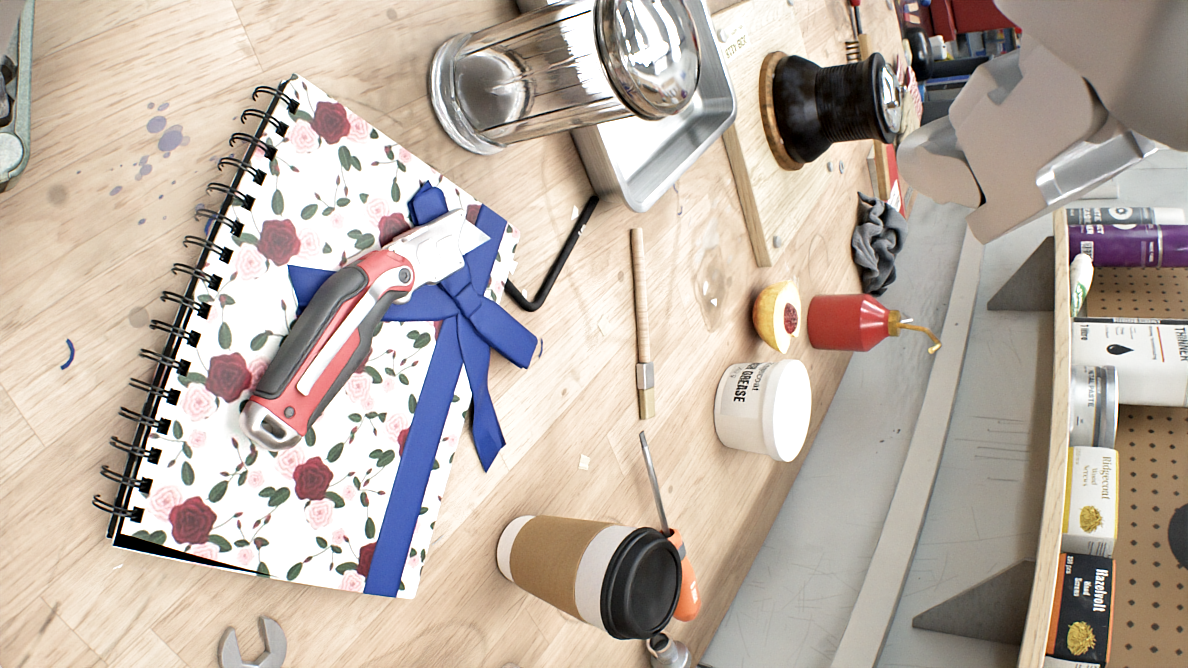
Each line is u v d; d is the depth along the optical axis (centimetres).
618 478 51.0
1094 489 49.3
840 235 91.9
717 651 64.9
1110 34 5.7
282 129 27.9
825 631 62.1
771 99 65.1
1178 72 5.4
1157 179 108.3
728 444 63.5
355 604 33.0
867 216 97.5
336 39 31.0
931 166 13.2
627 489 51.9
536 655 44.2
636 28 27.7
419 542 34.6
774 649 62.6
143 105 24.0
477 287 37.4
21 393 20.7
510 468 41.9
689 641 61.3
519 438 42.5
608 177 45.2
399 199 33.1
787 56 66.7
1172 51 5.2
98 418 23.2
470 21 37.9
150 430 23.7
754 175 64.4
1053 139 8.2
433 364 35.1
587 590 34.8
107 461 23.5
